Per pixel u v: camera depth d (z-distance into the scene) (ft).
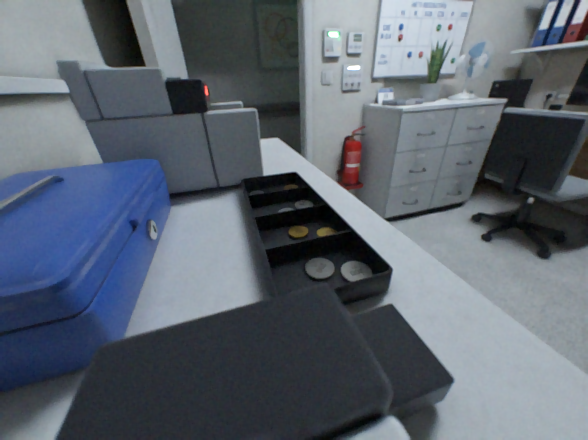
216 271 0.750
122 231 0.603
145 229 0.757
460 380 0.450
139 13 2.269
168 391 0.285
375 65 5.778
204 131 1.176
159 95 1.050
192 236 0.937
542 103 6.803
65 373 0.489
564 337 3.475
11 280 0.376
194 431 0.250
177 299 0.657
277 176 1.321
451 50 6.179
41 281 0.382
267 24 7.971
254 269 0.751
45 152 1.398
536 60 6.761
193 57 7.825
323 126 6.156
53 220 0.538
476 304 0.599
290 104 9.375
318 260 0.747
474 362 0.477
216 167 1.272
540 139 4.242
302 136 6.261
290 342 0.332
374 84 6.039
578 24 5.286
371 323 0.466
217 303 0.638
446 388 0.377
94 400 0.280
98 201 0.623
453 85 6.735
